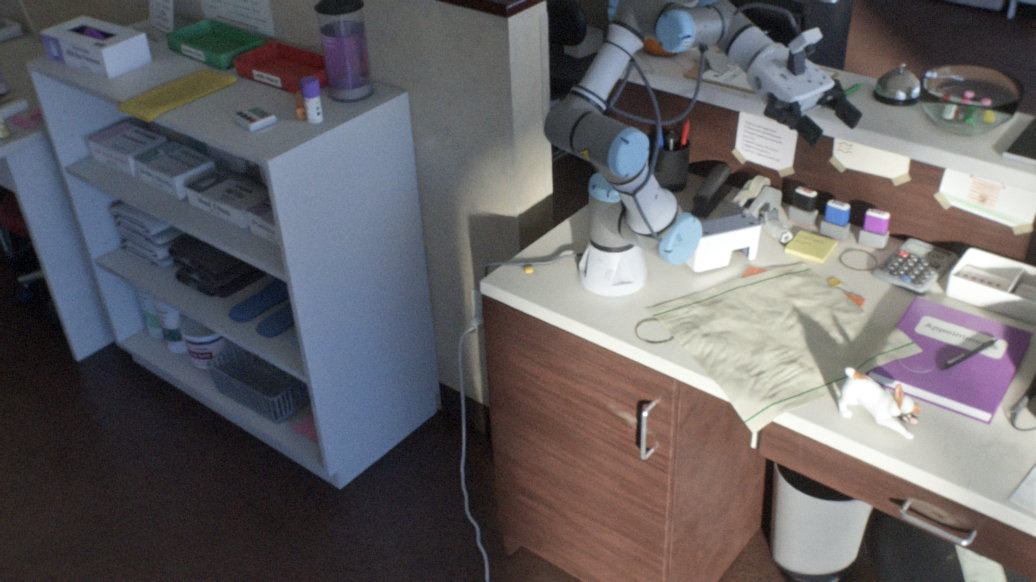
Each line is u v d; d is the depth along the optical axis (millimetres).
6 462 2718
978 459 1551
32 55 3152
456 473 2637
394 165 2355
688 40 1584
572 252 2050
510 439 2160
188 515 2546
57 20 3163
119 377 2995
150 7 2667
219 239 2357
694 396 1860
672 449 1865
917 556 1818
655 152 1672
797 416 1641
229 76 2375
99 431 2807
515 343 1998
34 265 3500
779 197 2162
